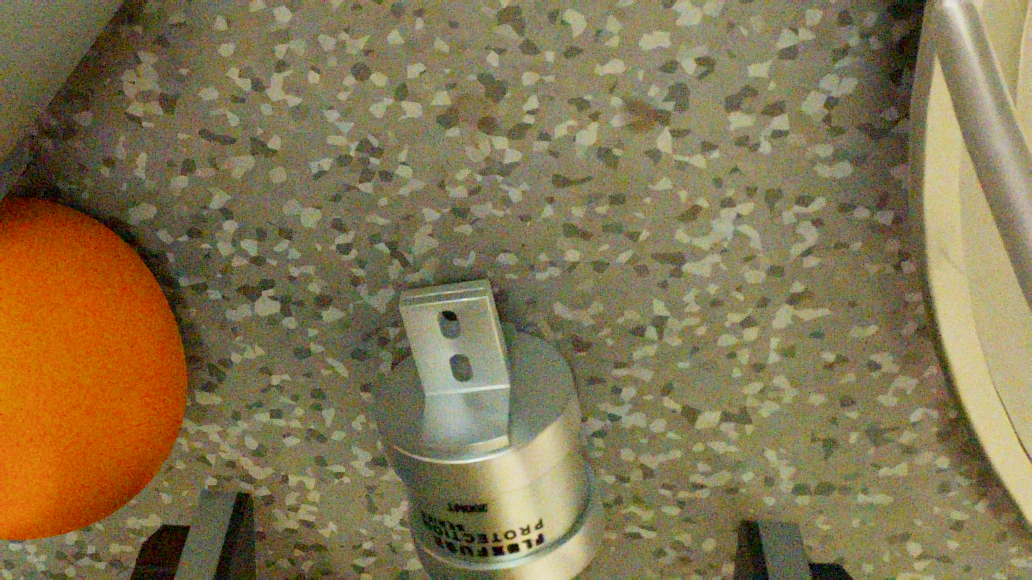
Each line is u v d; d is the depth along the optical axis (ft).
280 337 0.894
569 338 0.857
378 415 0.832
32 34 0.634
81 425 0.764
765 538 0.723
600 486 0.916
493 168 0.802
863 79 0.736
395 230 0.836
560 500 0.821
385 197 0.825
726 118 0.761
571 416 0.804
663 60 0.749
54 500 0.771
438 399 0.817
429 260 0.843
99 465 0.775
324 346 0.892
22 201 0.813
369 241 0.843
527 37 0.755
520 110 0.779
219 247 0.865
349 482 0.952
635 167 0.786
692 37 0.739
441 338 0.798
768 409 0.860
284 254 0.859
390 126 0.799
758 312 0.824
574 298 0.840
